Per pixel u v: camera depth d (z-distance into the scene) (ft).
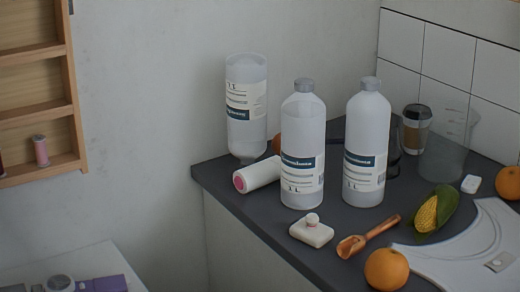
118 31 3.509
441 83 4.431
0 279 3.223
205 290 4.426
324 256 3.119
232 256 3.969
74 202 3.562
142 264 3.996
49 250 3.511
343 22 4.651
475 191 3.710
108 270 3.451
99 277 3.257
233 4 3.980
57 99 3.318
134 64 3.626
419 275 2.943
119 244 3.840
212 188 3.816
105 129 3.596
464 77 4.240
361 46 4.841
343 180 3.632
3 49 3.061
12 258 3.351
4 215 3.271
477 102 4.174
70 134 3.406
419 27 4.526
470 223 3.392
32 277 3.293
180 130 3.948
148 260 4.021
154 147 3.850
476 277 2.888
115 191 3.735
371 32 4.876
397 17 4.700
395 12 4.716
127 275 3.422
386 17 4.800
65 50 3.118
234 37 4.048
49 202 3.450
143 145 3.794
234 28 4.031
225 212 3.922
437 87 4.469
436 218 3.195
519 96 3.869
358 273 2.978
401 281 2.757
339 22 4.624
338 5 4.575
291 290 3.390
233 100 3.765
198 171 3.969
